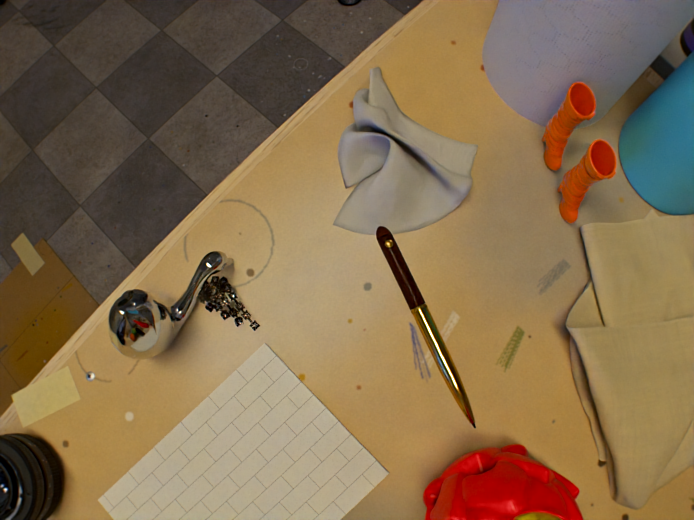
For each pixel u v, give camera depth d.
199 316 0.328
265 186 0.347
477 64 0.368
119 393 0.317
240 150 1.301
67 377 0.319
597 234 0.323
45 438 0.310
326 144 0.354
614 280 0.318
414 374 0.320
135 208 1.269
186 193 1.277
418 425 0.313
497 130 0.356
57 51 1.380
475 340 0.325
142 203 1.272
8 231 1.258
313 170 0.349
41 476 0.276
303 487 0.301
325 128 0.356
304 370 0.321
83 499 0.302
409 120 0.356
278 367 0.317
